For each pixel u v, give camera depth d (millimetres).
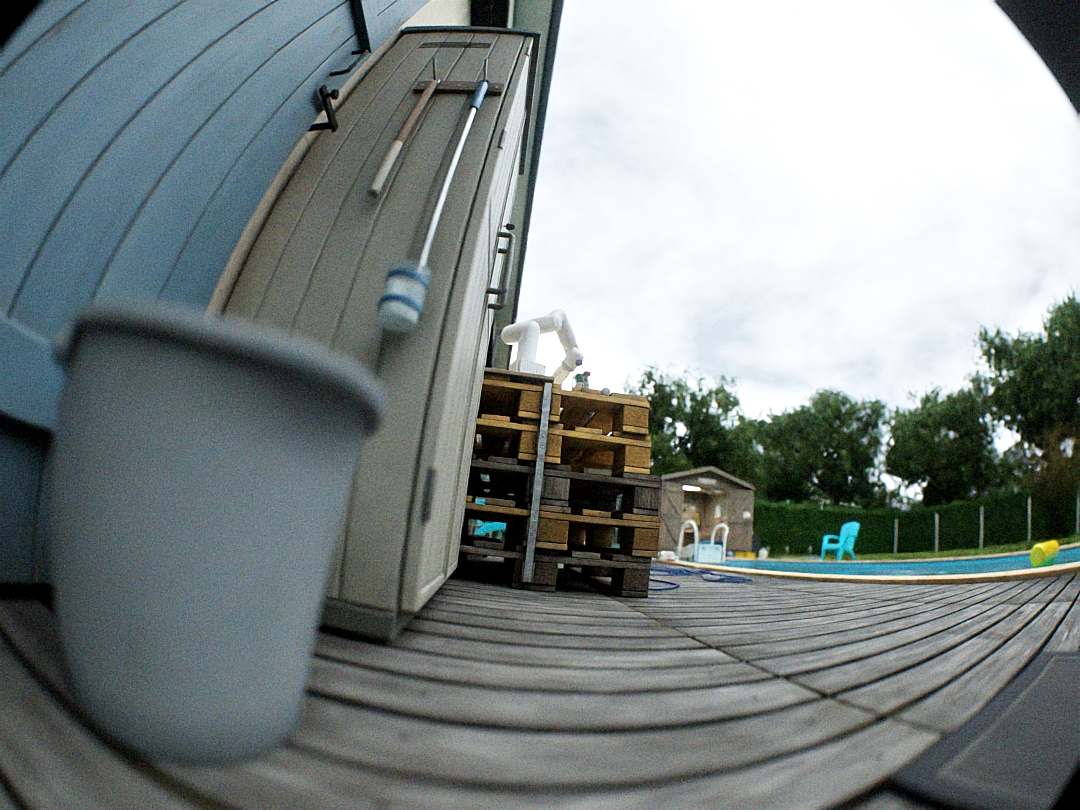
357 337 565
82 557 117
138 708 117
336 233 607
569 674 467
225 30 230
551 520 1306
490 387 1418
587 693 412
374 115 696
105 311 124
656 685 428
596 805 185
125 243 265
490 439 1667
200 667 147
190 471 152
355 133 677
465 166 659
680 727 315
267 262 588
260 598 183
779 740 243
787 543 13245
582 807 183
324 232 607
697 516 12546
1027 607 319
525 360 1471
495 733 287
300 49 401
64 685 112
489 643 585
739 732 276
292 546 206
